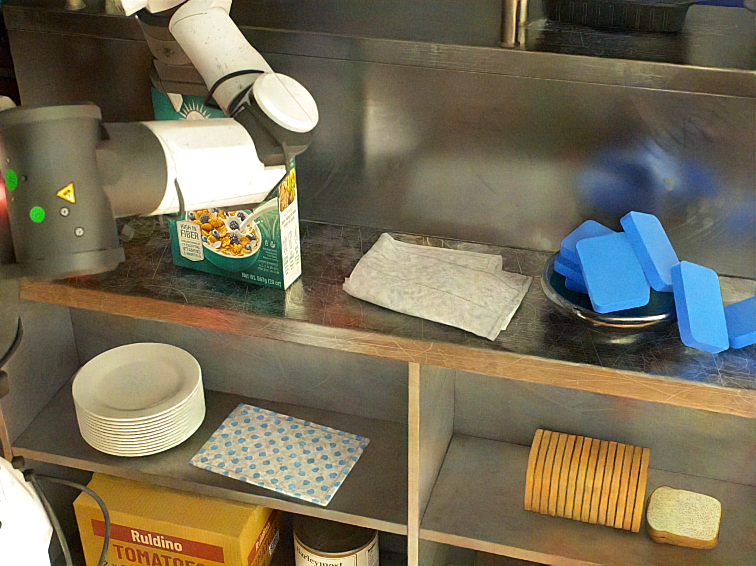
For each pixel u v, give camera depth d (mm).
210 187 1057
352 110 1704
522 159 1664
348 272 1689
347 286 1611
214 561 2007
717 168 1582
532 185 1682
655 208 1642
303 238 1782
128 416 1874
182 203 1038
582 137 1617
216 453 1929
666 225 1652
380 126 1704
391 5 1760
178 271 1698
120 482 2086
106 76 1803
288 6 1763
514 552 1738
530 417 1907
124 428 1880
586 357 1490
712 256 1656
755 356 1486
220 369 2060
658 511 1762
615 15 1632
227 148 1067
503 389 1892
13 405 1953
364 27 1670
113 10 1758
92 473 2277
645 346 1510
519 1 1564
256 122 1103
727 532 1754
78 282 1675
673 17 1606
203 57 1208
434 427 1784
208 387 2094
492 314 1550
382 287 1595
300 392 2032
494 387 1896
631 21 1631
